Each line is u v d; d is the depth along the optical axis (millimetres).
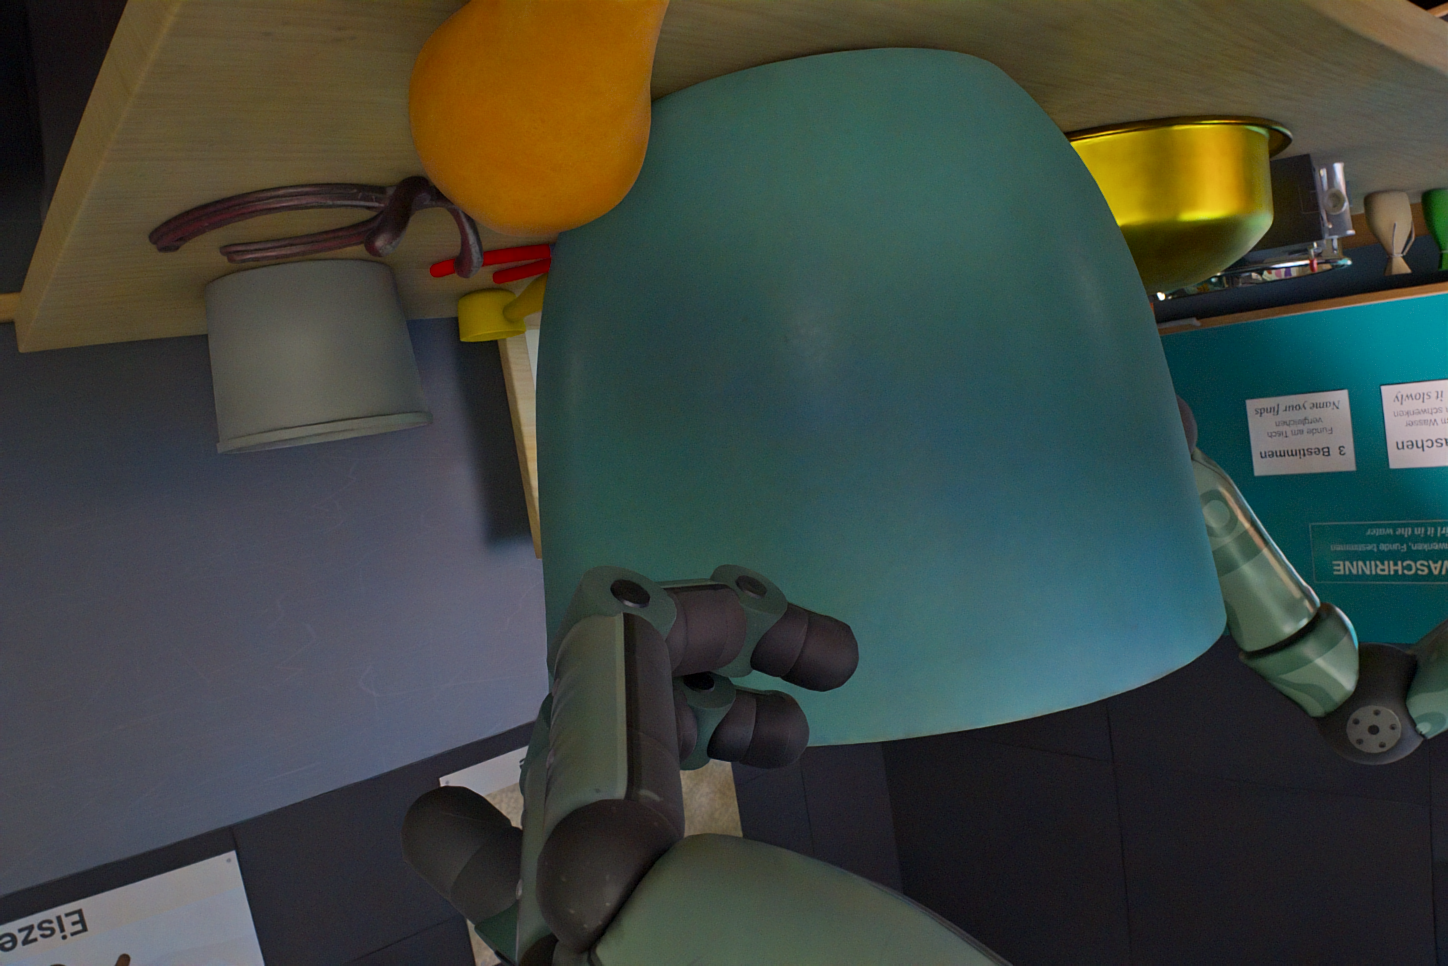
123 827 751
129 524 766
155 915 2958
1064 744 4196
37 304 559
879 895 86
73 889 2820
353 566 875
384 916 3427
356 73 319
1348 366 3101
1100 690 332
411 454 911
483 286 768
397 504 902
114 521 759
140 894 2936
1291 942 3537
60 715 727
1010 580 326
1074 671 329
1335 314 3104
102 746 745
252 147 371
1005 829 4510
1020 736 4361
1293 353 3232
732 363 337
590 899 91
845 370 327
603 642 121
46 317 592
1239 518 581
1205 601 373
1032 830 4396
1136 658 339
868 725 325
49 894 2776
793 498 330
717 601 142
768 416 332
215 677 802
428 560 918
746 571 154
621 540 364
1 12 699
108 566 755
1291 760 3463
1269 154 674
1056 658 328
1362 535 3149
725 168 350
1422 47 477
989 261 336
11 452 713
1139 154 565
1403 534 3045
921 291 330
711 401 340
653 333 353
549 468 407
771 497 332
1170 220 572
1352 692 559
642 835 95
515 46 242
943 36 373
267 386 573
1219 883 3745
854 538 326
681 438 345
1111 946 4170
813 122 347
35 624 720
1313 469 3242
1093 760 4102
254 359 574
